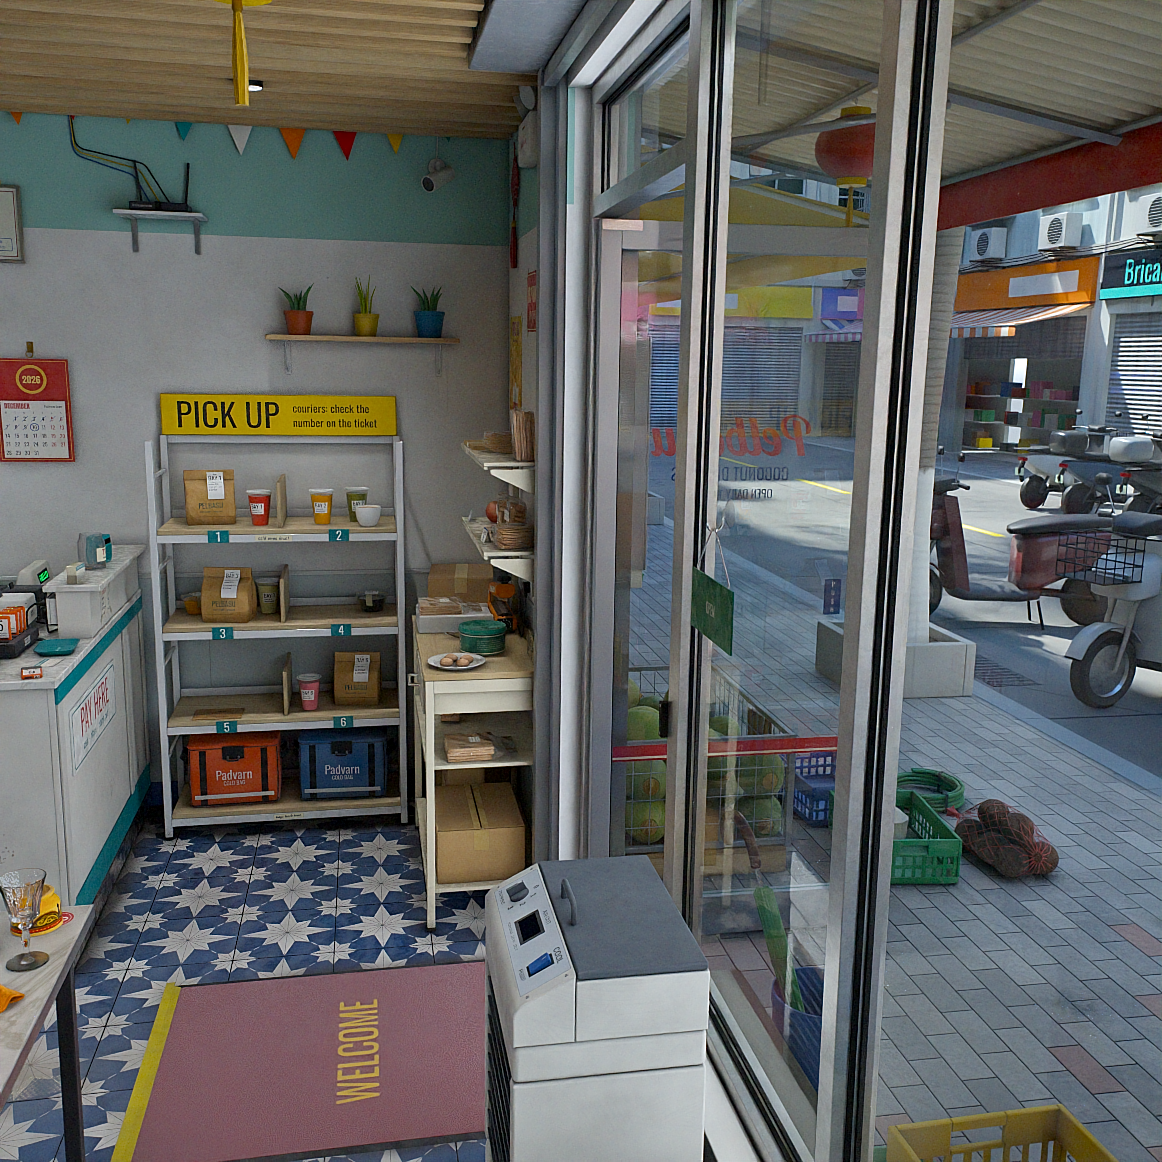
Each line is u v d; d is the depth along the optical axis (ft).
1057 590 27.123
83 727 11.779
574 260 10.904
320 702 15.025
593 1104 6.139
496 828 12.327
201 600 14.163
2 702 10.703
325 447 15.022
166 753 14.172
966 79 11.321
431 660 12.044
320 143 14.328
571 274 10.924
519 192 13.914
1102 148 12.243
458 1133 9.041
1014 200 13.866
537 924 6.611
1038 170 13.377
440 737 12.853
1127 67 10.177
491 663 12.141
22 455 14.302
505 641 13.089
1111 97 11.053
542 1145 6.128
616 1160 6.228
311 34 10.118
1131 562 19.978
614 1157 6.222
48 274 14.047
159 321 14.371
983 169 14.152
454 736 12.437
